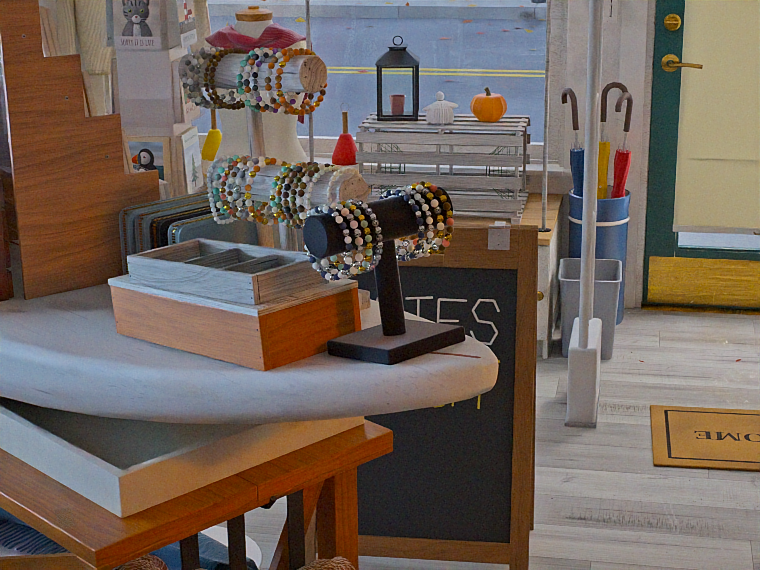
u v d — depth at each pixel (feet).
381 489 11.027
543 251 15.824
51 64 5.352
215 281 4.623
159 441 5.506
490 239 10.714
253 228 5.544
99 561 4.742
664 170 17.424
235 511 5.136
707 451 13.717
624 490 12.999
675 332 17.083
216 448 5.178
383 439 5.616
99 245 5.657
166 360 4.782
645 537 12.127
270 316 4.480
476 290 10.794
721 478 13.213
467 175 17.615
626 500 12.804
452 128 16.362
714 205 17.377
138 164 10.487
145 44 10.180
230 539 5.305
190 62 5.471
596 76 13.355
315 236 4.330
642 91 17.118
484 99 16.518
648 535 12.161
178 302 4.778
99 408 4.957
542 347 16.344
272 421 4.614
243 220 5.206
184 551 5.156
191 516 4.988
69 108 5.439
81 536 4.819
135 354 4.880
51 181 5.468
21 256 5.472
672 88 17.102
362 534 11.079
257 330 4.467
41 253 5.516
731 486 13.049
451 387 4.268
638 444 13.972
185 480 5.106
